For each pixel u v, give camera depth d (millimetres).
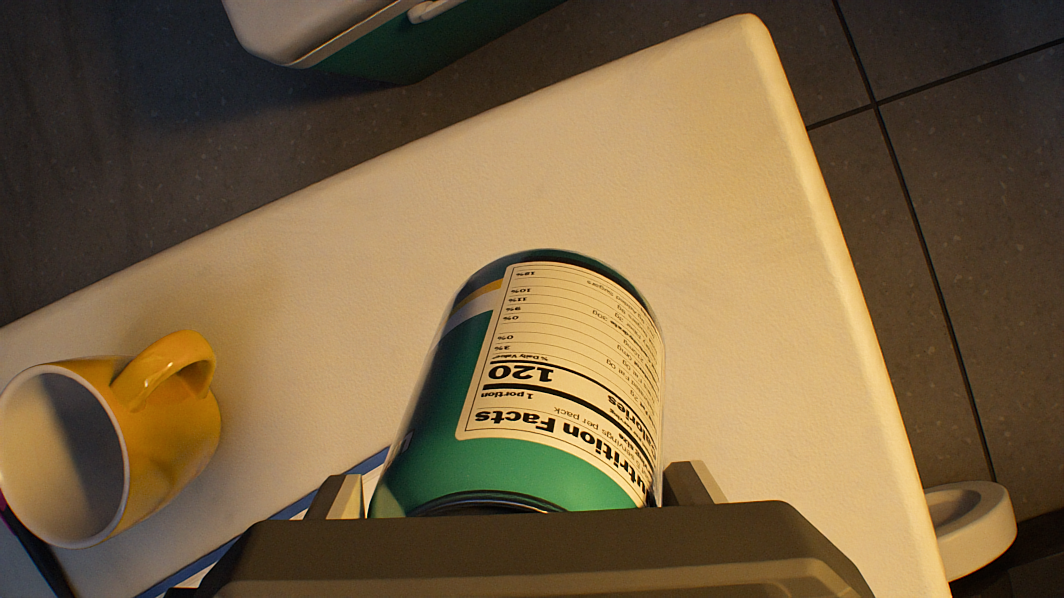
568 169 514
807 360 493
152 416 495
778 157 487
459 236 531
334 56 1053
